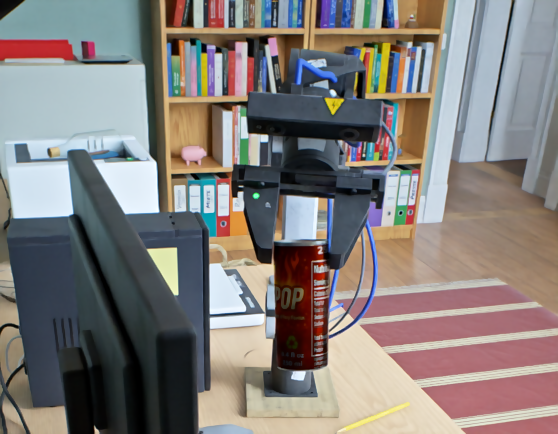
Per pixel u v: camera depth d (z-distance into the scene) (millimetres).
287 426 1186
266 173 703
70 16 3702
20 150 1871
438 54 3962
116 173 1763
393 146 759
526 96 6273
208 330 1204
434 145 4555
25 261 1081
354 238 708
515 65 6082
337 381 1321
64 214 1778
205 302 1177
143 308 464
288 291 683
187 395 453
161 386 446
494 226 4773
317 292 683
